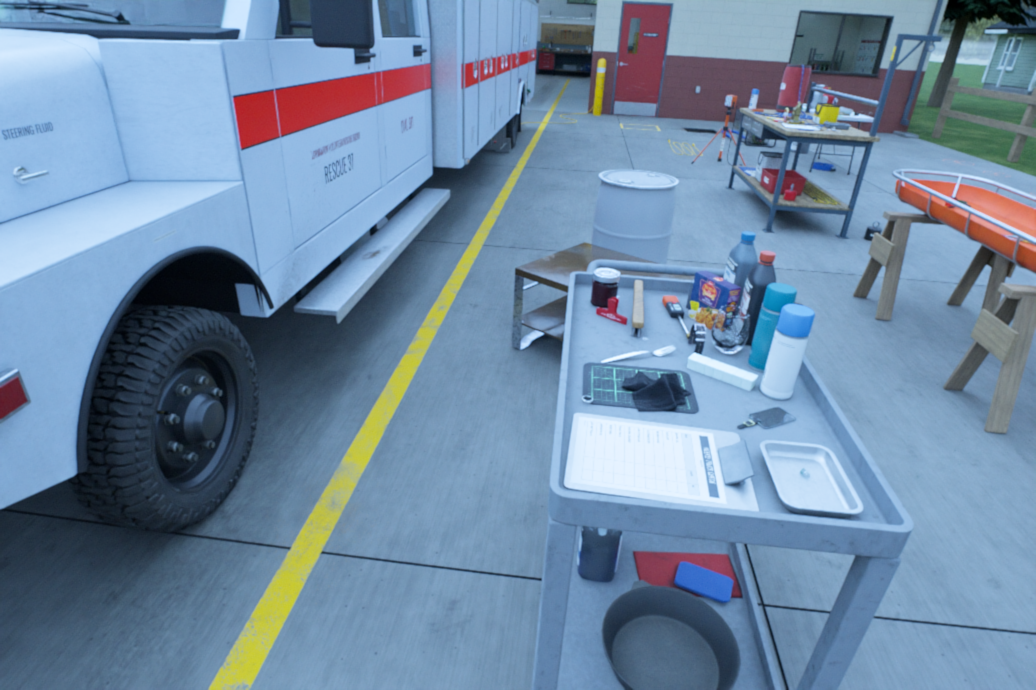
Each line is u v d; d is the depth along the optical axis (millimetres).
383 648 1594
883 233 3679
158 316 1746
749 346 1497
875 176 7922
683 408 1229
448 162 4520
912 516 2130
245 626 1631
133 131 1850
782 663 1600
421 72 3953
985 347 2649
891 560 917
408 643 1611
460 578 1812
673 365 1393
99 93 1754
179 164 1914
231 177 1957
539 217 5385
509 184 6493
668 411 1219
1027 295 2472
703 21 11767
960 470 2377
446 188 6213
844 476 1018
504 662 1574
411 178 3957
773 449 1101
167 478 1872
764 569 1890
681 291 1783
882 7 11302
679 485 1013
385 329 3276
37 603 1658
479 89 4907
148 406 1614
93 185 1767
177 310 1807
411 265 4168
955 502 2205
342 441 2383
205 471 1997
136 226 1510
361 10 1990
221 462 2049
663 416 1204
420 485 2174
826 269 4477
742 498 991
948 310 3870
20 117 1507
